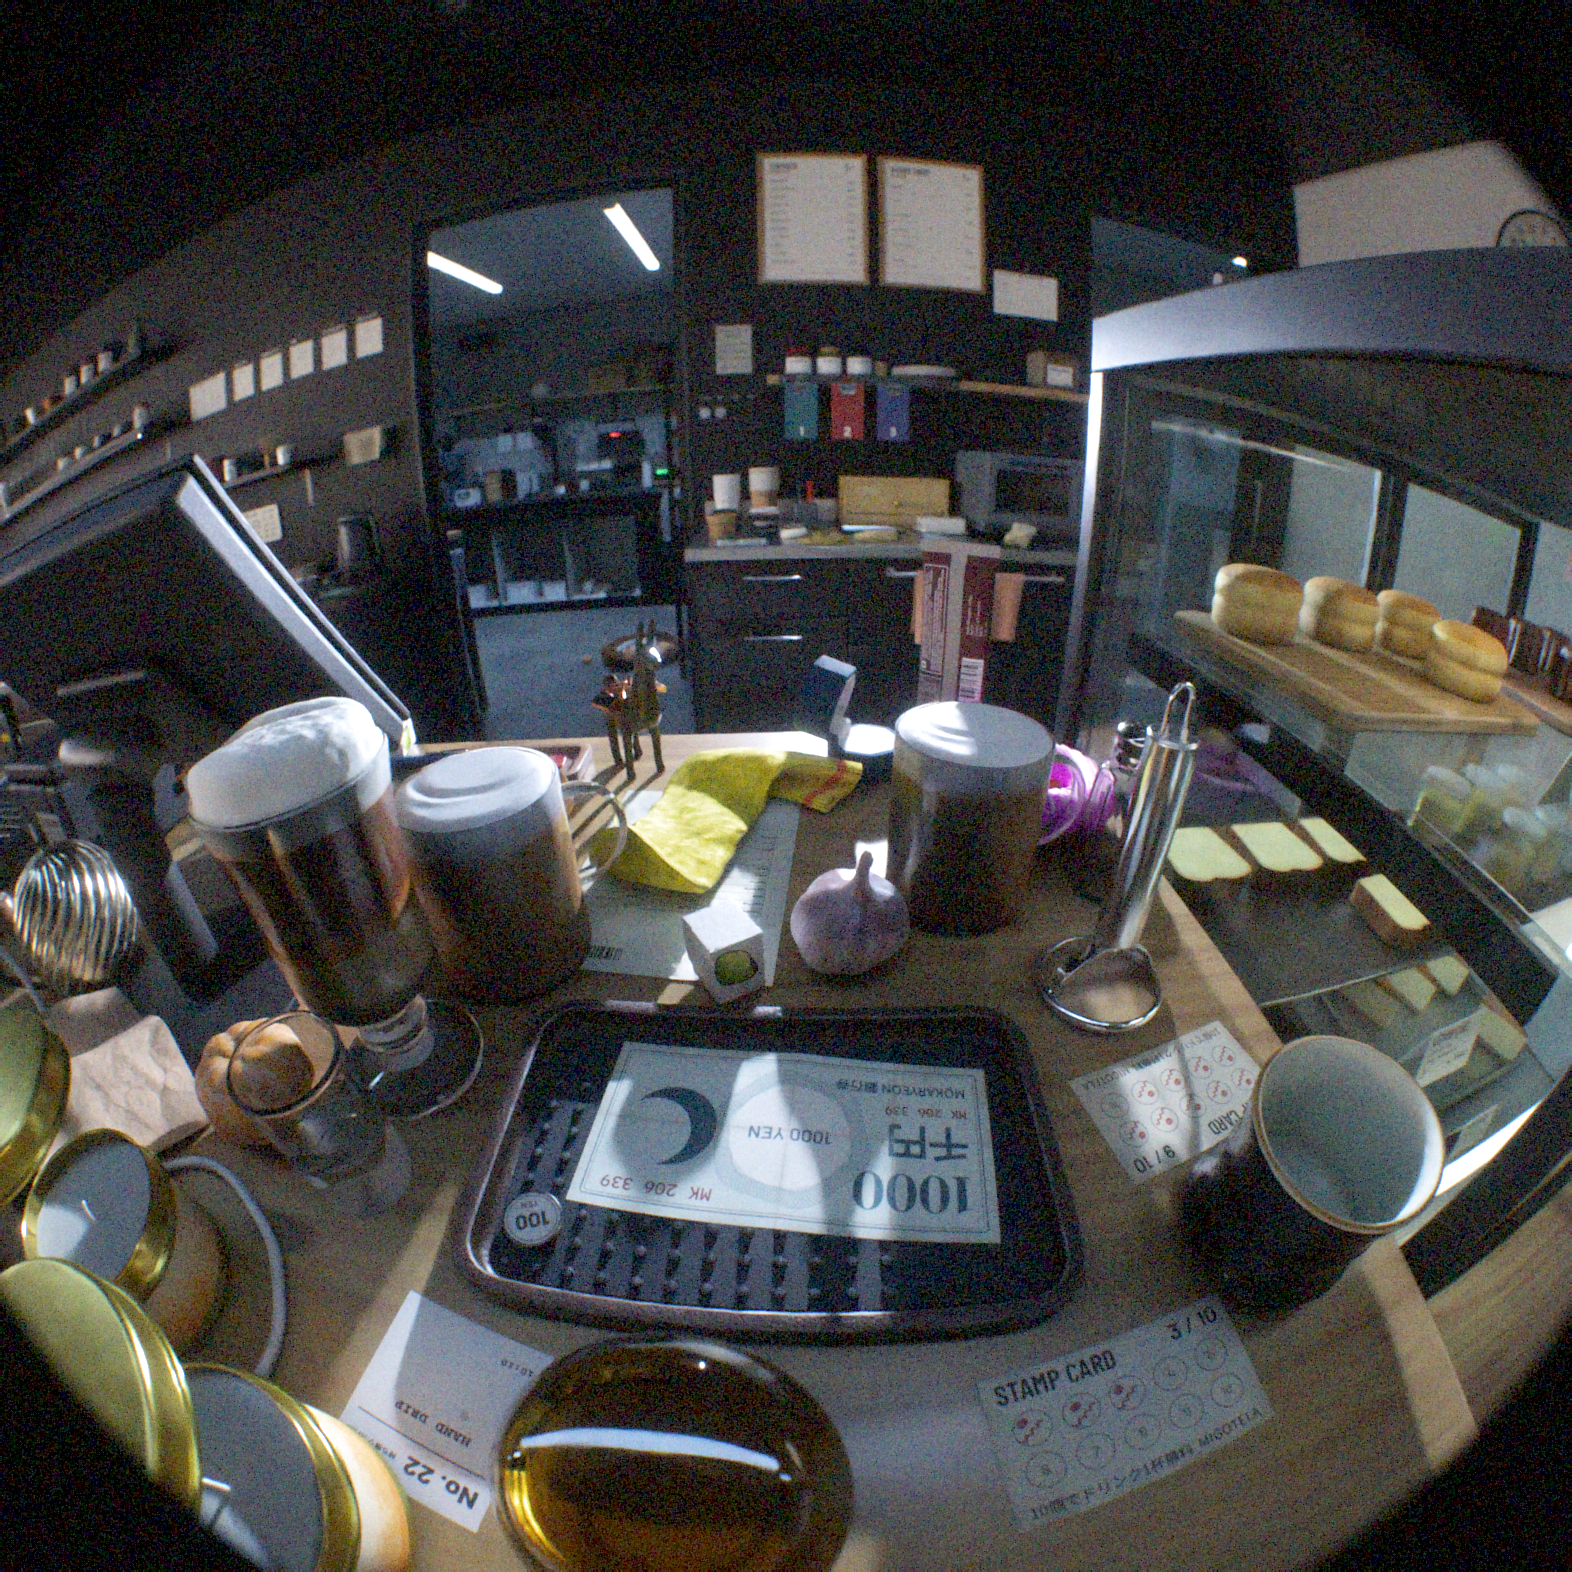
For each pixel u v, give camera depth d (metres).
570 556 4.712
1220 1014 0.266
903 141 1.400
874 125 1.373
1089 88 1.139
